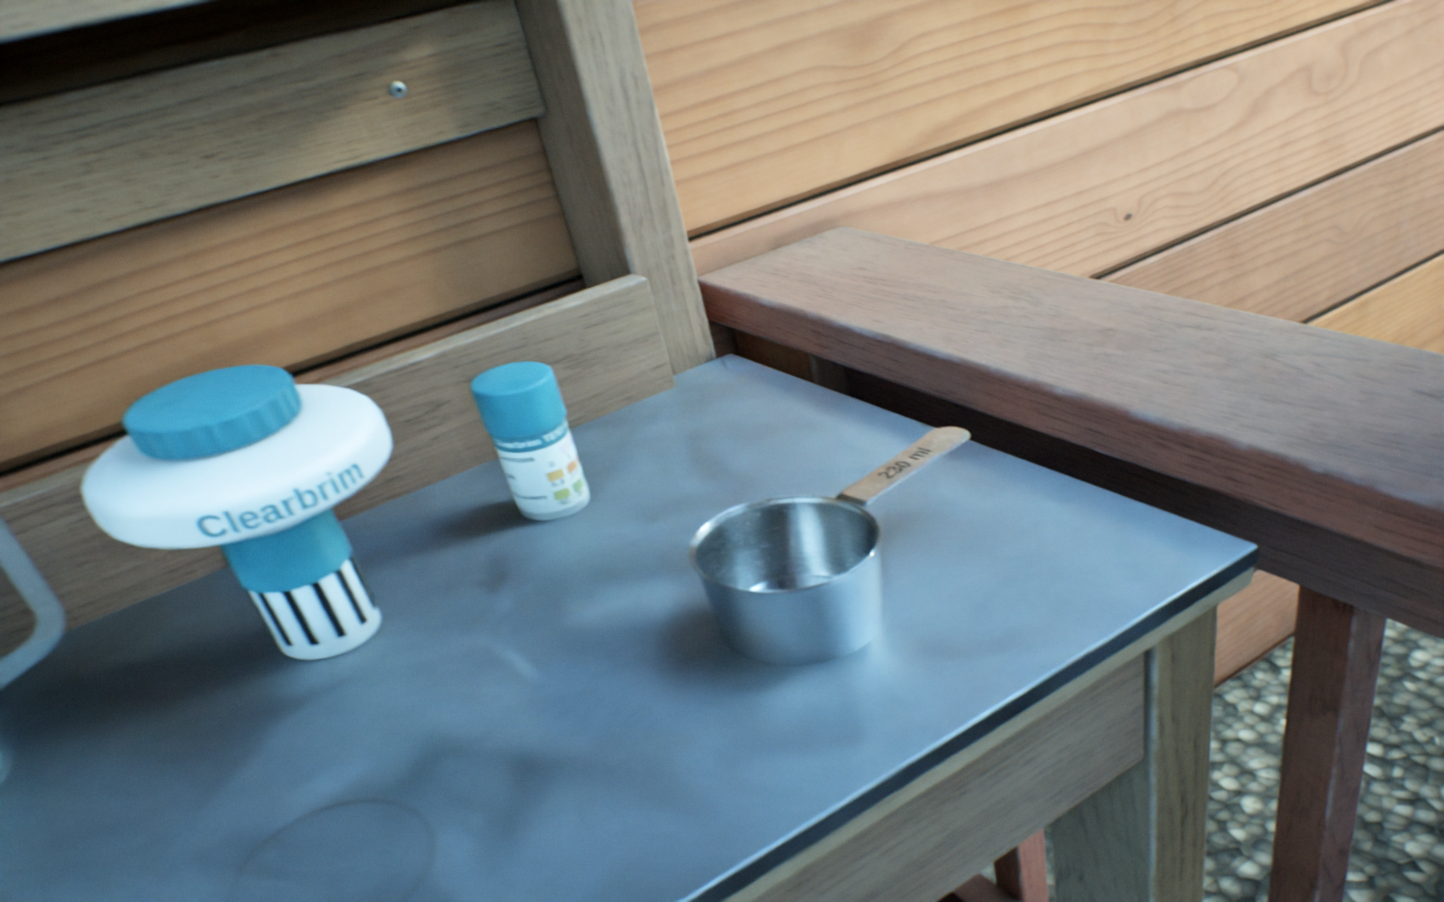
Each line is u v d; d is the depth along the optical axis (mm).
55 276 647
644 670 529
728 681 514
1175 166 1140
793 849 435
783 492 650
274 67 644
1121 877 671
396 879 441
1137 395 612
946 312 746
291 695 552
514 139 761
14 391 658
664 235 765
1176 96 1101
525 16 704
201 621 622
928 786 470
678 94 814
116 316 672
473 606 596
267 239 701
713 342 914
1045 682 486
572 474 654
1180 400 601
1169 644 555
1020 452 763
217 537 486
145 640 613
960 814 515
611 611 574
